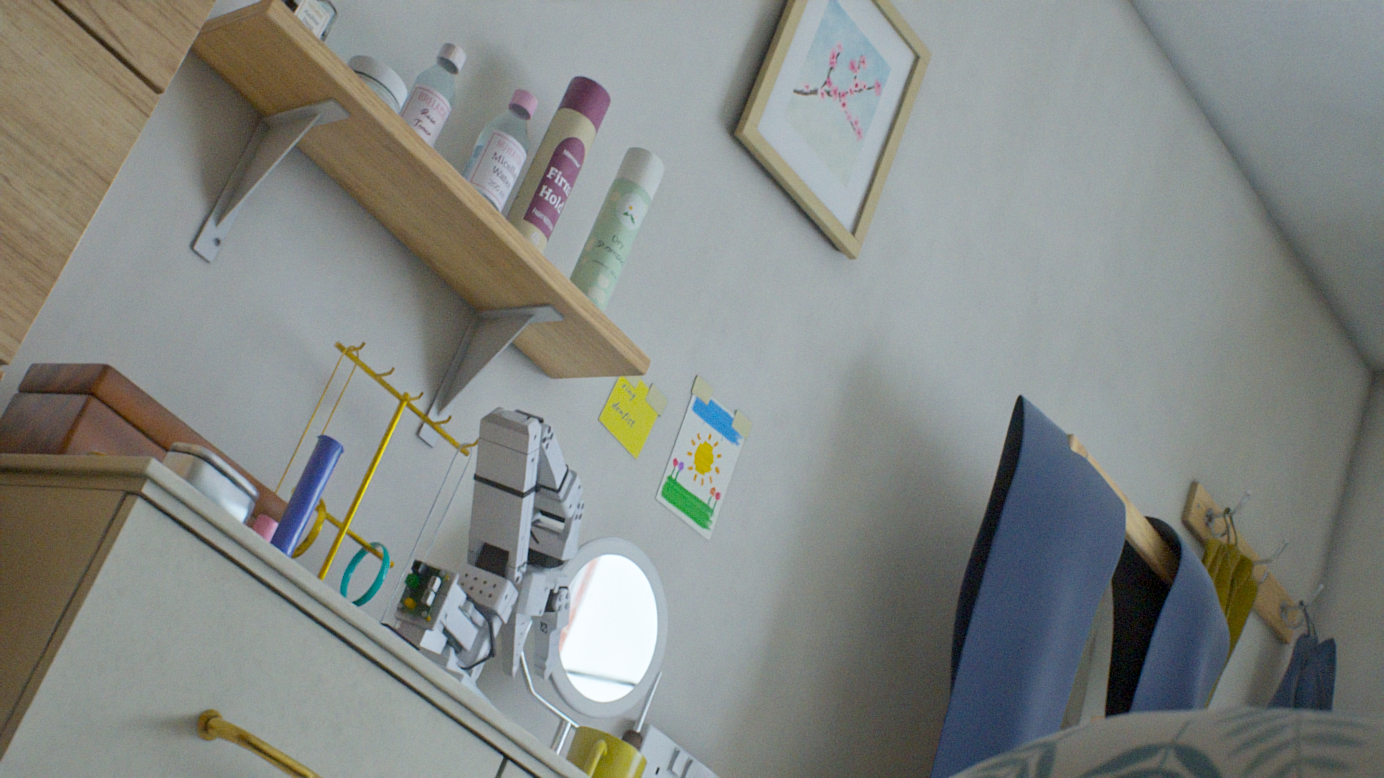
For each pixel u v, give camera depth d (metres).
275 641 1.318
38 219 1.190
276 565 1.307
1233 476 3.121
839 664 2.401
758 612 2.296
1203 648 2.551
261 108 1.798
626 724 2.137
